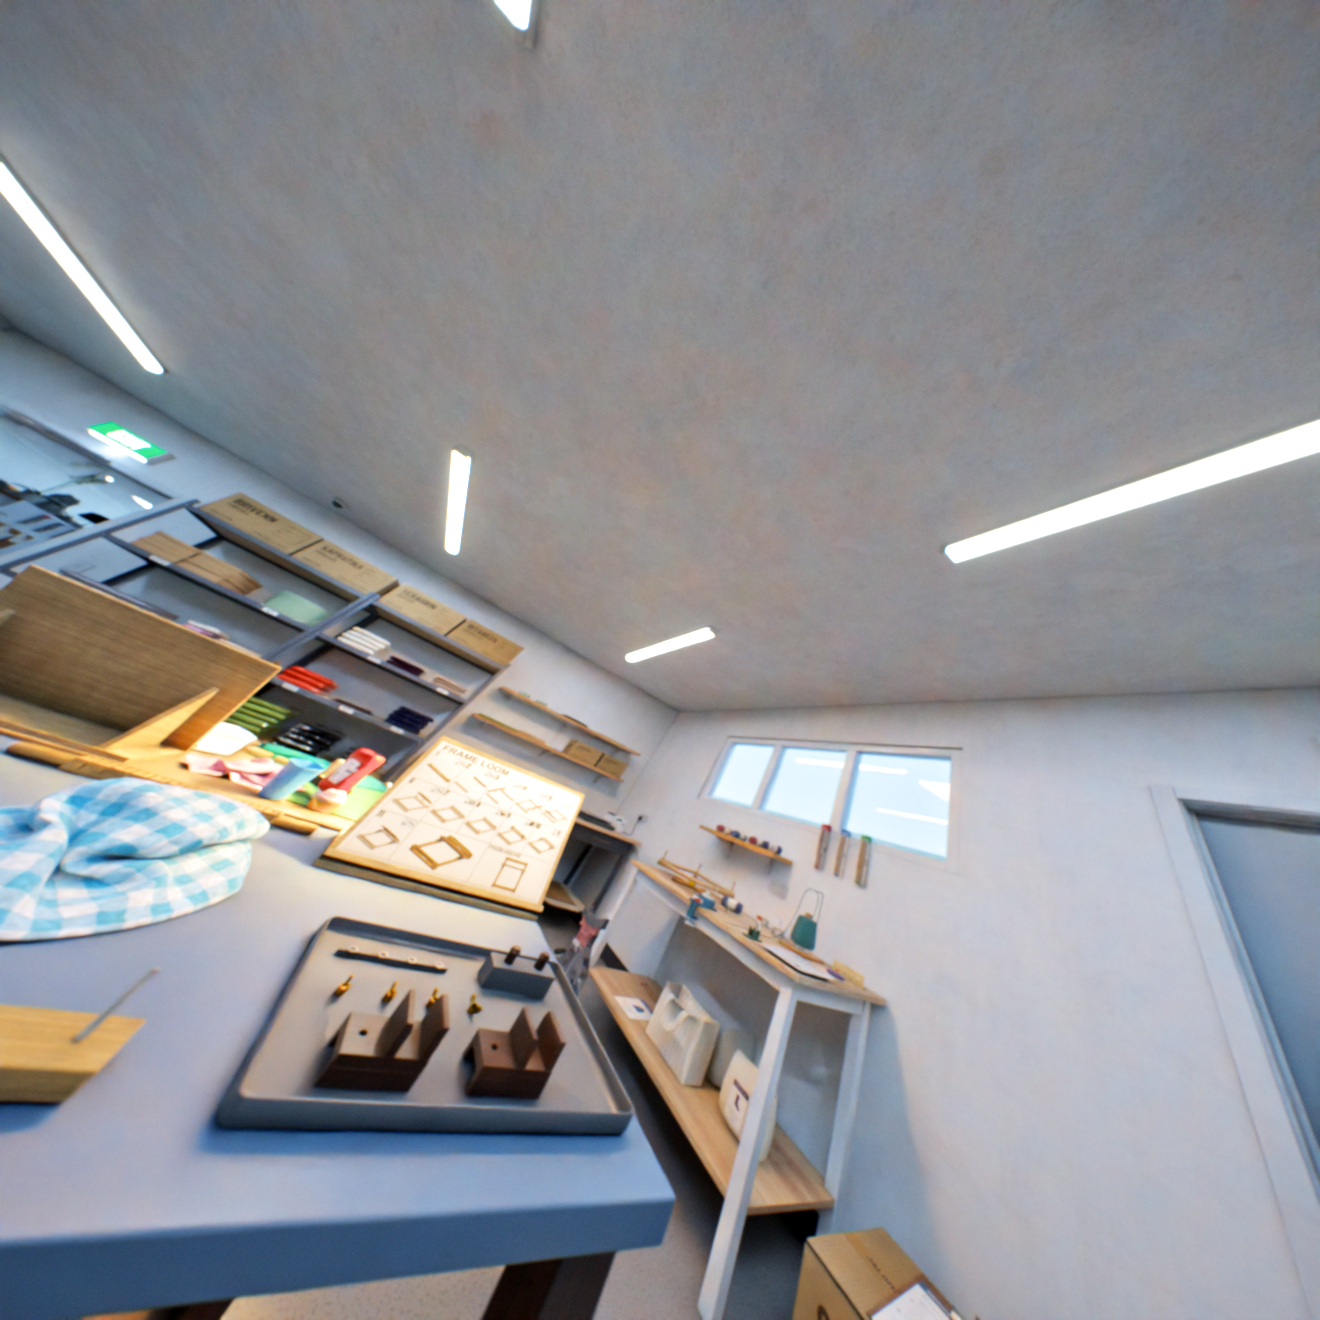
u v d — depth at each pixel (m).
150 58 0.926
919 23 0.554
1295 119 0.517
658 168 0.773
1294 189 0.558
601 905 2.772
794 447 1.172
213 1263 0.181
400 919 0.520
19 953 0.270
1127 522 1.013
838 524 1.357
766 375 1.028
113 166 1.201
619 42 0.662
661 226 0.847
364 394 1.689
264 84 0.889
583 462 1.555
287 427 2.171
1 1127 0.187
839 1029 1.378
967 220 0.688
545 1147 0.292
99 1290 0.165
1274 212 0.578
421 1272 0.216
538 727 3.441
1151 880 1.152
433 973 0.434
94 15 0.895
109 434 2.396
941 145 0.633
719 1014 1.687
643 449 1.388
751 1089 1.185
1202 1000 0.955
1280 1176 0.758
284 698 2.551
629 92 0.704
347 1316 0.627
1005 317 0.774
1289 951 0.972
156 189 1.214
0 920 0.274
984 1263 0.894
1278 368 0.703
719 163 0.738
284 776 0.751
